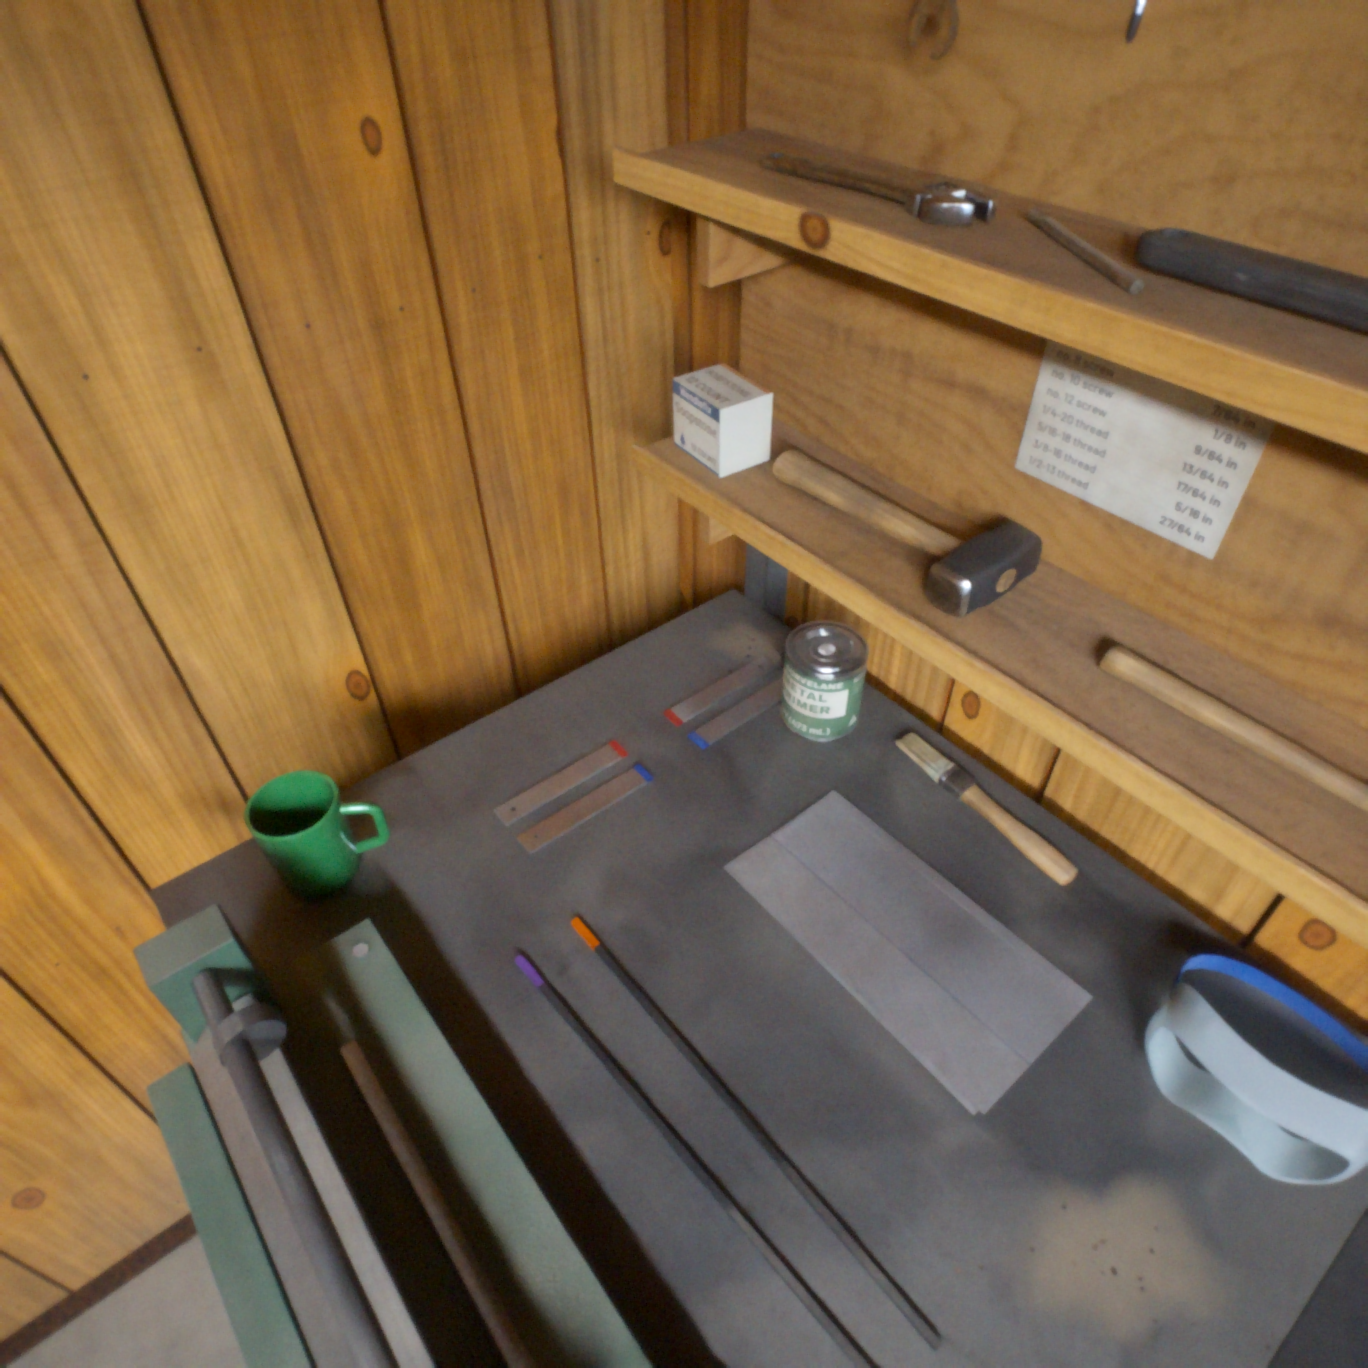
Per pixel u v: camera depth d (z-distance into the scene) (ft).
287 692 3.522
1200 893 2.927
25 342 2.423
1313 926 2.654
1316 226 1.694
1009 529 2.384
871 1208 2.161
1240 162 1.743
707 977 2.603
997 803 3.051
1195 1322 1.988
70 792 3.176
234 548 3.084
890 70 2.229
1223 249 1.590
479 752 3.254
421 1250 1.966
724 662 3.588
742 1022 2.503
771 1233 2.126
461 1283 1.920
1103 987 2.563
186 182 2.461
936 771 3.094
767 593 3.781
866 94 2.310
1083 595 2.385
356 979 2.435
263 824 2.760
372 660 3.698
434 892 2.825
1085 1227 2.123
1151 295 1.646
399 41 2.602
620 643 4.626
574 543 4.061
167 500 2.865
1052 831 2.963
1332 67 1.576
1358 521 1.858
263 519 3.095
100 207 2.372
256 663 3.370
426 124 2.763
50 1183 4.105
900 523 2.492
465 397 3.334
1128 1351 1.952
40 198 2.287
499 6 2.718
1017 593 2.395
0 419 2.478
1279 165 1.697
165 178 2.427
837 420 2.908
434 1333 1.856
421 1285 1.918
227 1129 2.074
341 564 3.375
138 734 3.222
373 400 3.118
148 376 2.649
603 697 3.453
